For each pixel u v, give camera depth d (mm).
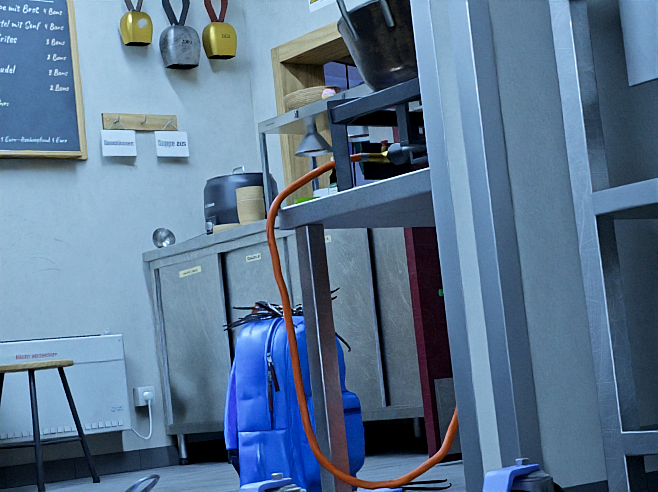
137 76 6244
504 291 2079
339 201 2537
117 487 4876
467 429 2140
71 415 5719
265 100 6509
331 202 2555
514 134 2139
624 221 2257
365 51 2588
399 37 2512
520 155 2140
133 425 5996
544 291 2130
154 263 6088
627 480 2027
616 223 2246
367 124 2733
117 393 5855
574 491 2101
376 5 2520
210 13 6444
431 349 4239
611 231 2077
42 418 5644
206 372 5800
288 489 1989
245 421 3292
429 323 4248
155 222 6196
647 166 2309
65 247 5924
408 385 4851
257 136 6566
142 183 6184
